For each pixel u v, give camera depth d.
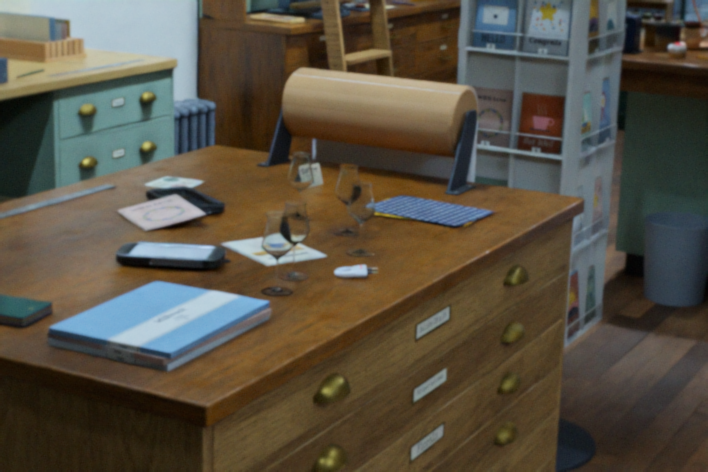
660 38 5.159
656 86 4.996
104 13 5.297
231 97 5.816
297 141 5.861
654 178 5.444
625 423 4.083
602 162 3.775
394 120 2.820
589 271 3.797
